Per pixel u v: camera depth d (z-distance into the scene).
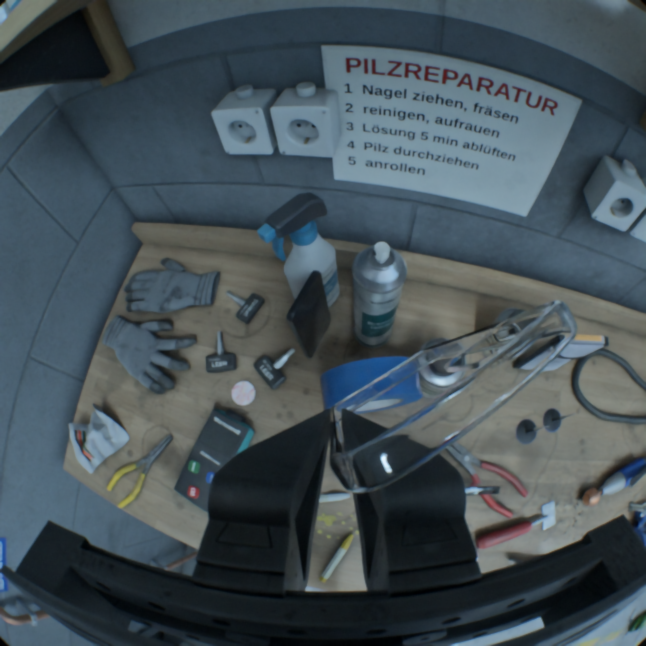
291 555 0.062
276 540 0.059
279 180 0.500
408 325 0.558
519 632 0.787
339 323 0.571
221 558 0.053
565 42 0.166
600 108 0.211
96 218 0.558
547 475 0.425
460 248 0.543
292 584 0.059
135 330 0.570
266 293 0.607
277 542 0.058
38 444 0.455
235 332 0.582
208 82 0.333
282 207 0.365
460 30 0.210
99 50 0.237
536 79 0.225
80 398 0.555
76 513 0.544
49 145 0.375
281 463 0.078
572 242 0.425
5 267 0.358
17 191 0.342
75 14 0.166
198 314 0.604
